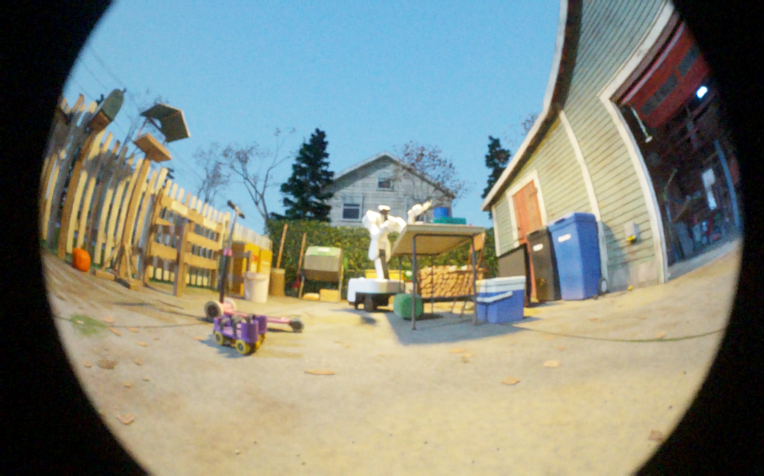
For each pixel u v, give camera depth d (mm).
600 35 1161
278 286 3473
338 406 364
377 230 2587
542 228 2360
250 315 737
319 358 690
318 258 3694
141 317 424
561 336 727
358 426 291
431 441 241
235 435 166
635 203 1321
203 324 733
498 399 358
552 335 785
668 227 2061
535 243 2525
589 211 2075
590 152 1984
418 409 365
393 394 446
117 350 141
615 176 1608
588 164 2052
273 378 443
